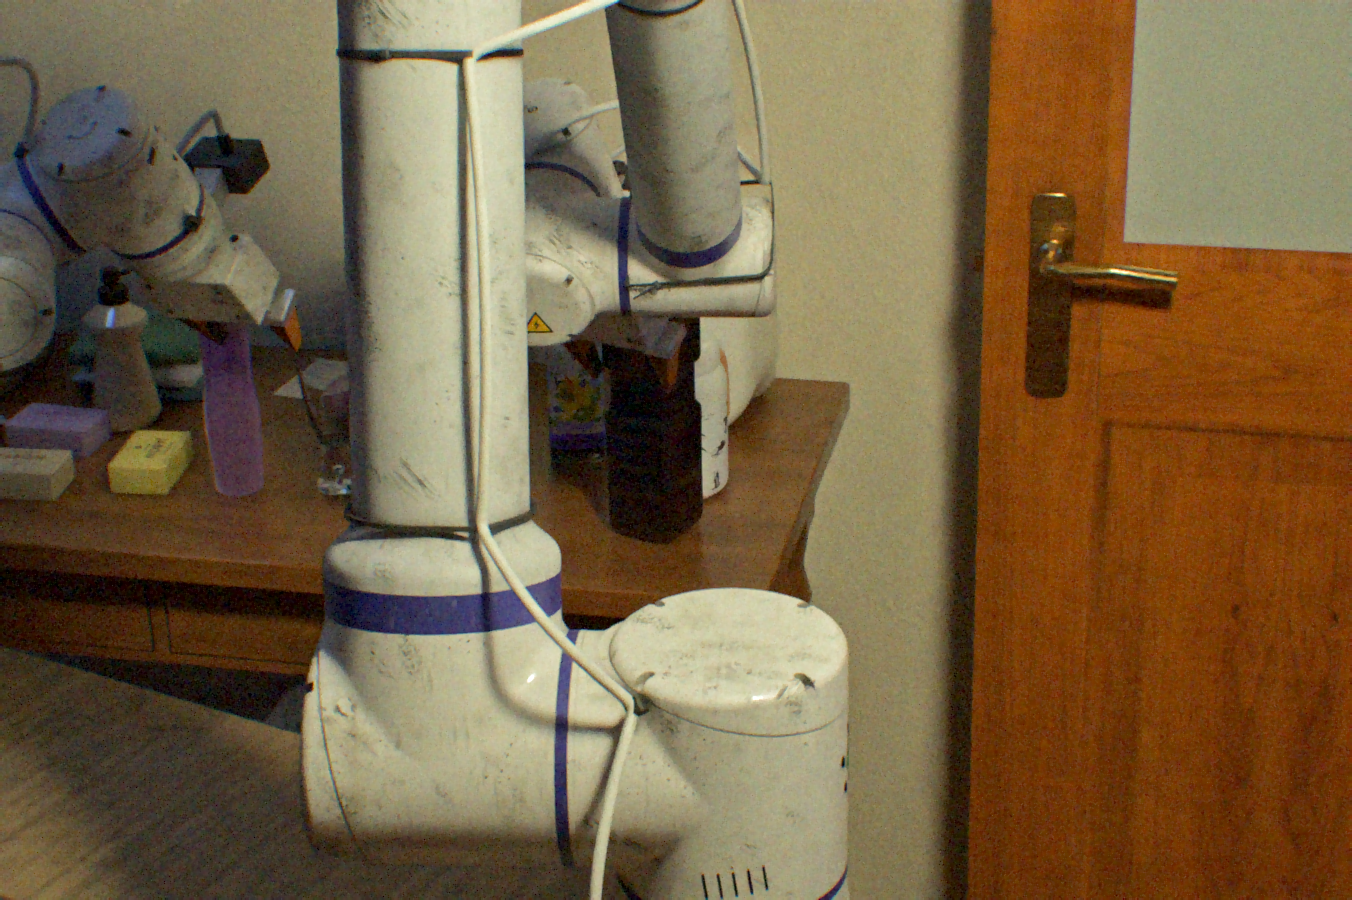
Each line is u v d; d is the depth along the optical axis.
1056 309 2.500
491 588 1.646
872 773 3.064
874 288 2.814
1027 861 2.766
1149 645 2.635
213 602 2.558
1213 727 2.657
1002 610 2.650
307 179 2.905
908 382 2.850
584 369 2.618
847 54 2.713
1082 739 2.693
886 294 2.813
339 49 1.641
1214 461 2.542
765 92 2.749
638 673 1.649
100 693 2.218
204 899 1.929
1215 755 2.670
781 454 2.671
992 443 2.577
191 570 2.490
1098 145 2.430
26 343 2.082
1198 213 2.454
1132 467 2.564
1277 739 2.648
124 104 2.193
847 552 2.952
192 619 2.572
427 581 1.635
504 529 1.670
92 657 3.236
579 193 2.143
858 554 2.950
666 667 1.654
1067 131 2.431
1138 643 2.638
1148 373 2.512
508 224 1.646
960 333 2.814
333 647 1.683
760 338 2.717
